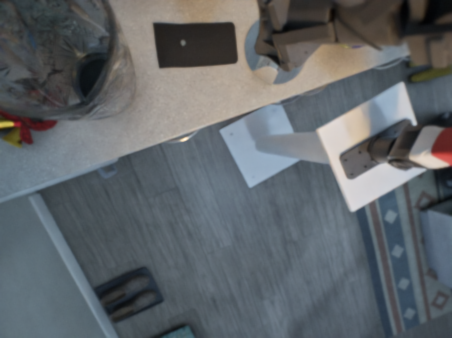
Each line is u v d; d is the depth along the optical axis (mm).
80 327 1311
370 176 623
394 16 187
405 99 597
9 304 968
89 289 1493
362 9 181
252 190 1541
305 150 865
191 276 1594
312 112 1499
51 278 1239
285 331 1777
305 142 865
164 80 510
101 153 520
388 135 598
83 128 506
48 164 509
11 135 465
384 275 1798
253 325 1730
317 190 1602
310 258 1691
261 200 1561
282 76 539
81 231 1444
